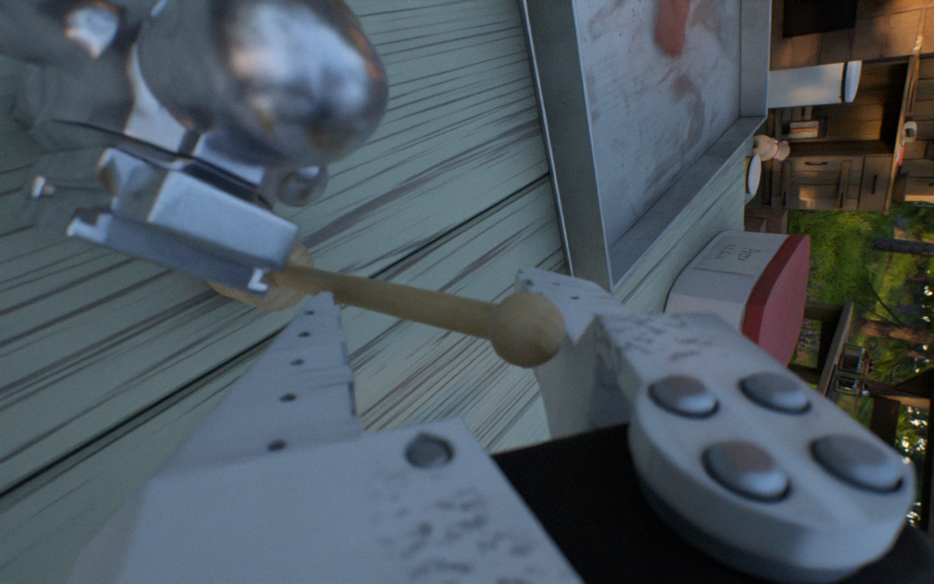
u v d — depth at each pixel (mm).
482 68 213
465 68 205
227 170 64
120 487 132
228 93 53
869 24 1627
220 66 51
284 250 63
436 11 189
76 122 63
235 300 148
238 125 55
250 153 60
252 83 52
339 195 169
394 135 183
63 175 64
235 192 66
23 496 117
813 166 3641
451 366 225
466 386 236
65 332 118
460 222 217
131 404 131
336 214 169
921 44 1574
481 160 221
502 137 229
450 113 202
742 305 383
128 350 129
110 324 125
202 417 145
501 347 77
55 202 67
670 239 408
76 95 64
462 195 215
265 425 57
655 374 52
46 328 116
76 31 60
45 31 60
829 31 1695
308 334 83
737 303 385
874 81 3523
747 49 458
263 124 55
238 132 56
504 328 76
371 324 187
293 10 51
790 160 3715
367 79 57
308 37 52
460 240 218
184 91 56
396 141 184
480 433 249
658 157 356
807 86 2735
